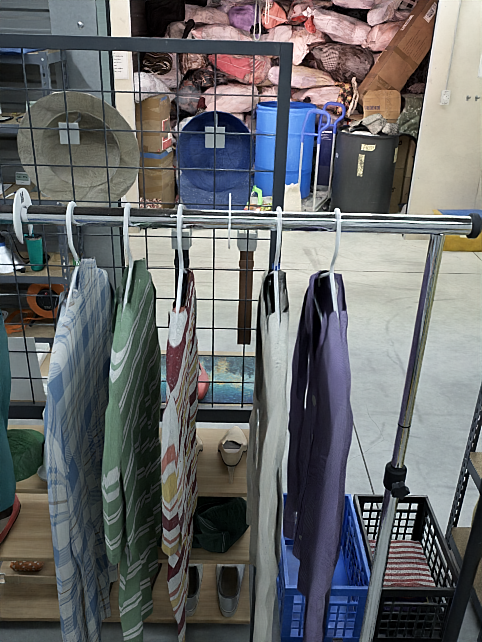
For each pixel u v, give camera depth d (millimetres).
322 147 6212
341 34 6382
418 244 5605
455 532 2282
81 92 1281
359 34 6512
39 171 1393
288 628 1949
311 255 5264
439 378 3501
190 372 1266
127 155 1374
